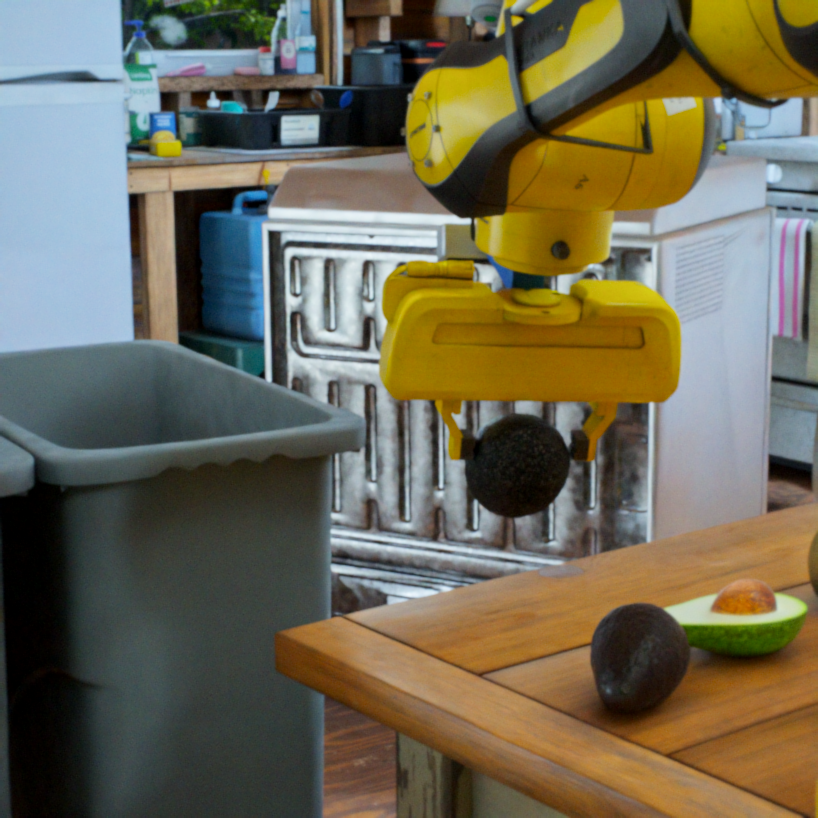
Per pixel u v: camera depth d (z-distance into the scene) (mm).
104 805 1435
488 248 1133
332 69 5874
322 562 1480
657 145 1007
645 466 2881
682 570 1467
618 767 1068
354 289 3061
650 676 1128
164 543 1398
